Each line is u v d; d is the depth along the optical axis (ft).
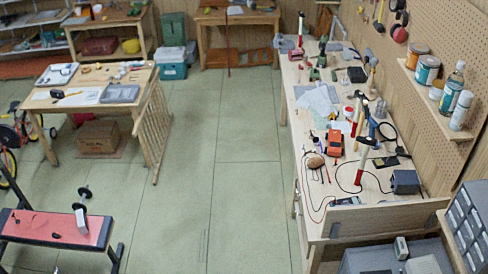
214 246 8.093
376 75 8.207
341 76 8.618
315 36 13.737
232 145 10.960
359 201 5.417
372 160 6.275
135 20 12.665
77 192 9.215
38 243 6.292
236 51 15.304
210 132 11.440
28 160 10.123
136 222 8.545
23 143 9.888
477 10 3.893
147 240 8.132
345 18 10.736
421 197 5.571
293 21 15.301
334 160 6.311
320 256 5.472
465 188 3.765
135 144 10.919
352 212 4.653
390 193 5.668
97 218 6.873
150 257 7.753
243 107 12.532
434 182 5.398
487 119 3.955
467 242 3.495
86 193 8.915
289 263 7.749
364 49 9.031
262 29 15.480
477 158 4.179
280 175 9.978
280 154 10.659
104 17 12.609
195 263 7.698
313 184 5.860
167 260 7.720
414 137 6.203
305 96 7.878
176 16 14.020
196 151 10.723
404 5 6.065
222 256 7.878
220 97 13.015
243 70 14.568
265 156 10.587
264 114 12.219
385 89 7.650
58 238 6.366
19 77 14.115
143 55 13.732
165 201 9.145
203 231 8.430
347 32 10.601
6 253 7.309
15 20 13.382
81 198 8.738
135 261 7.632
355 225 4.860
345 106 7.624
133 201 9.091
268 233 8.422
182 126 11.668
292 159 10.491
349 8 10.213
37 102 8.611
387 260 4.794
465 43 4.259
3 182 9.267
